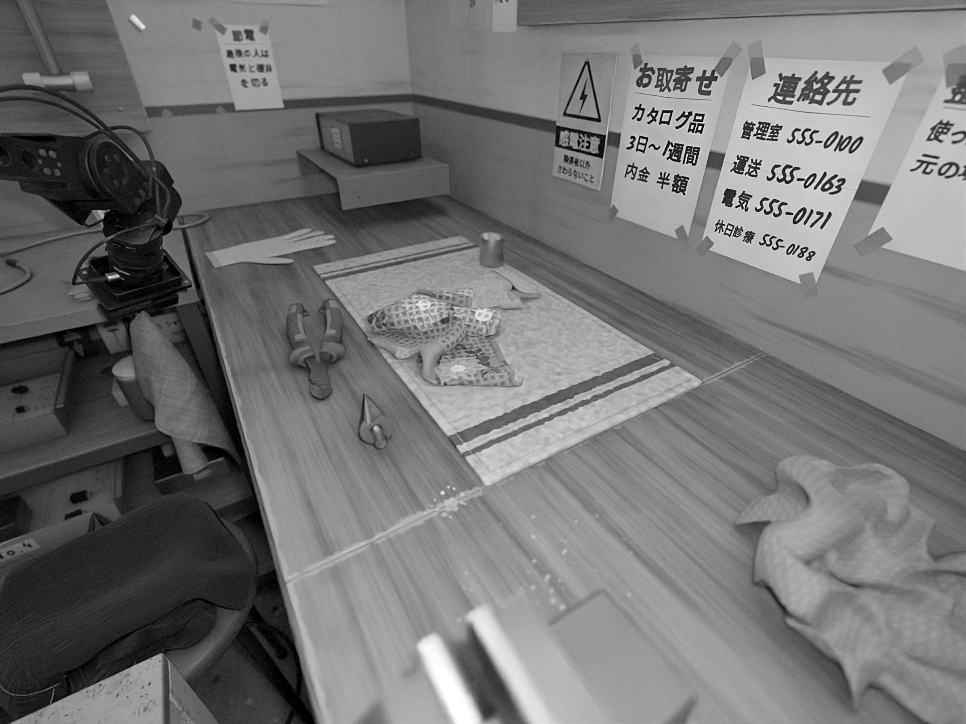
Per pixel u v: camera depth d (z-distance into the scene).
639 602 0.325
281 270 0.794
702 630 0.310
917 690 0.266
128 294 0.601
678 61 0.575
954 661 0.278
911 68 0.403
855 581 0.314
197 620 0.588
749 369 0.556
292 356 0.548
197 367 0.986
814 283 0.518
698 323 0.647
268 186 1.126
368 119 0.942
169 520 0.676
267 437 0.460
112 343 1.019
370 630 0.309
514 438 0.453
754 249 0.563
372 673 0.288
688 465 0.430
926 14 0.386
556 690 0.175
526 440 0.450
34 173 0.426
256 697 1.026
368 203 0.919
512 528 0.374
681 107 0.589
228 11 0.940
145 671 0.436
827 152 0.471
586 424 0.469
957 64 0.379
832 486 0.364
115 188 0.504
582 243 0.819
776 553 0.304
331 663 0.293
